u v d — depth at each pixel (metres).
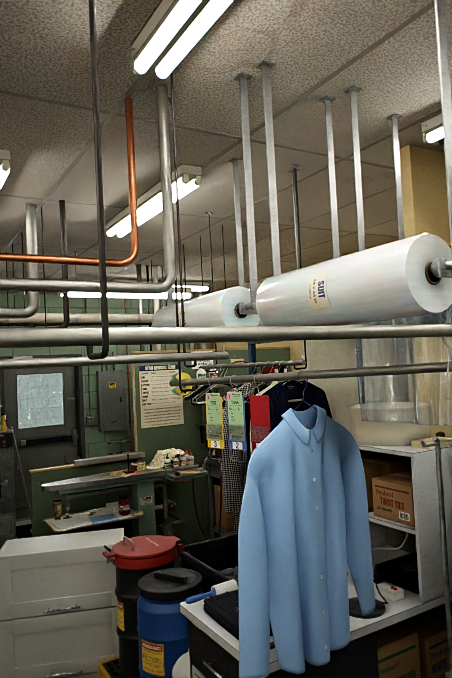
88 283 1.813
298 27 1.693
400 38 1.782
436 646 2.249
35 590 3.360
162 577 2.869
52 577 3.382
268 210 3.720
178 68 1.887
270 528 1.599
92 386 7.373
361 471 1.893
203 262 5.468
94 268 5.499
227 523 5.406
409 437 2.331
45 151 2.544
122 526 5.154
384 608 2.058
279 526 1.597
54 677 3.350
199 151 2.638
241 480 2.938
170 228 1.975
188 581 2.825
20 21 1.600
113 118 2.247
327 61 1.897
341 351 2.968
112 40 1.715
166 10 1.509
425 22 1.703
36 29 1.641
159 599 2.695
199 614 2.116
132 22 1.631
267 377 1.831
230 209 3.651
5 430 5.927
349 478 1.870
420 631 2.282
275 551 1.595
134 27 1.655
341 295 1.422
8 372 6.994
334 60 1.893
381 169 3.019
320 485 1.727
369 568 1.873
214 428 2.046
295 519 1.677
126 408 7.490
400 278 1.249
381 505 2.334
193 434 5.585
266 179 3.087
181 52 1.627
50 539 3.626
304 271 1.588
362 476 1.894
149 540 3.251
